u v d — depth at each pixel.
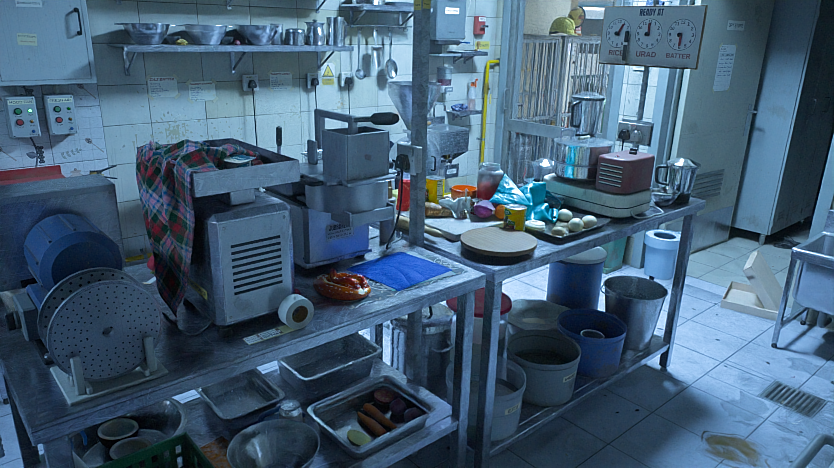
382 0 3.751
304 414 1.877
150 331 1.224
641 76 3.933
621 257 4.157
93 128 3.088
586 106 2.763
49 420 1.086
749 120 4.494
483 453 2.061
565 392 2.355
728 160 4.467
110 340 1.176
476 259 1.903
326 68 3.871
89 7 2.941
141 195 1.454
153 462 1.580
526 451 2.346
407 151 1.902
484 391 1.990
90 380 1.170
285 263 1.434
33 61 2.741
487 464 2.094
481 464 2.075
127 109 3.170
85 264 1.254
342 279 1.649
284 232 1.411
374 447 1.752
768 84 4.469
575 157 2.423
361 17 3.945
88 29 2.849
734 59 4.135
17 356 1.289
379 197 1.660
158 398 1.210
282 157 1.449
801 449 2.399
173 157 1.310
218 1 3.330
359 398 1.975
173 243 1.382
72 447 1.459
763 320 3.490
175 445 1.601
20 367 1.249
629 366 2.655
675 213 2.499
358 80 4.054
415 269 1.795
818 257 2.929
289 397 2.023
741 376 2.905
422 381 2.375
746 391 2.783
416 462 2.271
